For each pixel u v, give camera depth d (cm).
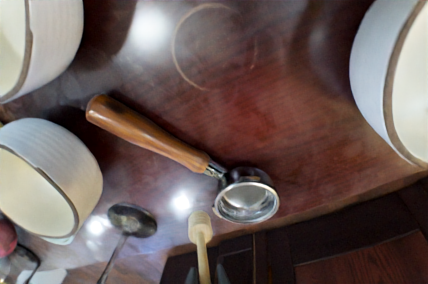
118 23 16.7
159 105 20.0
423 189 89.9
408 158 11.9
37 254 40.2
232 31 16.2
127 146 22.8
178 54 17.5
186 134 21.2
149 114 20.6
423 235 76.3
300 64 16.8
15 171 22.8
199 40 16.8
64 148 18.4
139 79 18.9
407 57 14.2
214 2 15.3
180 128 21.0
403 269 71.8
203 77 18.2
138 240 31.5
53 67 13.9
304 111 18.7
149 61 18.0
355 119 18.5
